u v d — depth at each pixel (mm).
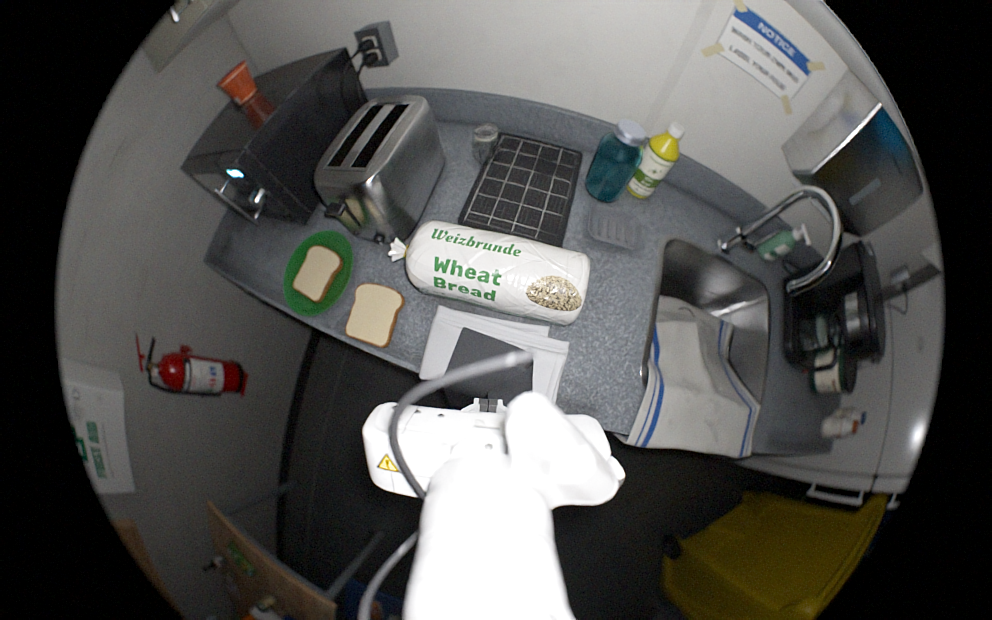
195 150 313
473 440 168
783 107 217
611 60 349
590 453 127
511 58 414
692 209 560
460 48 407
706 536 863
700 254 546
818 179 215
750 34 136
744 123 318
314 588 482
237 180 346
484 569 68
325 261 502
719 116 343
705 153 450
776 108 232
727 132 365
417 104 392
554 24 310
